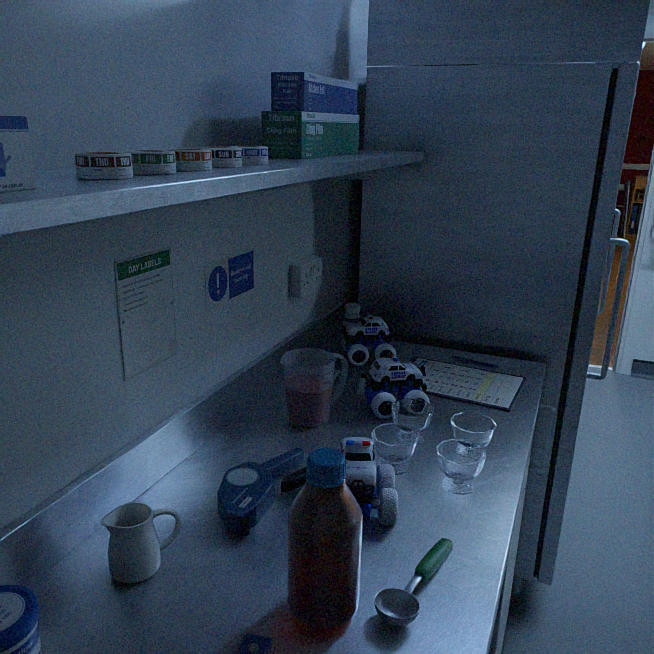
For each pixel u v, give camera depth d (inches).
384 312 76.94
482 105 65.62
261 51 51.52
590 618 79.93
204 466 46.98
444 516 41.57
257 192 54.23
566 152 63.78
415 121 68.80
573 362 69.77
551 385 71.39
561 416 72.47
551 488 75.33
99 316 38.10
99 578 35.33
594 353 174.57
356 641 31.38
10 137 21.75
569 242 66.17
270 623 32.39
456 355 70.95
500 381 63.49
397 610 33.25
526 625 78.55
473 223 69.53
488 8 62.78
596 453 120.61
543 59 62.18
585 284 66.88
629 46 59.07
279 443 50.58
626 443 124.73
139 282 41.01
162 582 35.11
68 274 35.29
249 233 53.93
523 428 54.01
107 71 35.89
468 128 66.83
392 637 31.67
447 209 70.22
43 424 35.15
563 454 73.33
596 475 112.93
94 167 26.97
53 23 31.98
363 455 40.49
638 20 58.21
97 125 35.75
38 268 33.26
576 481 110.86
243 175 32.03
